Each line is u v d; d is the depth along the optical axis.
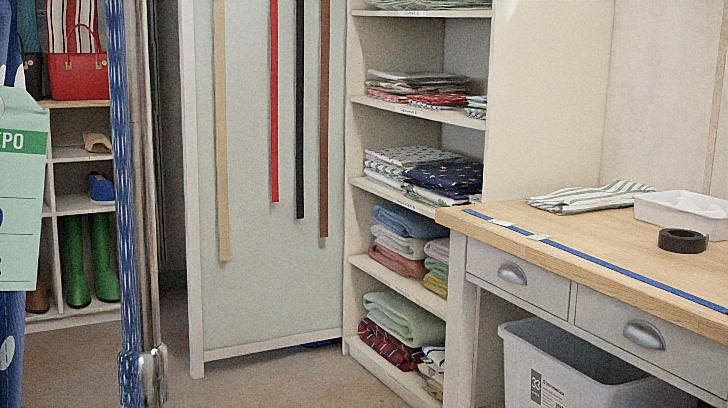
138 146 0.490
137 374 0.518
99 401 2.679
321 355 3.077
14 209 0.239
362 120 2.902
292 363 3.001
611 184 2.246
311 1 2.767
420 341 2.688
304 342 3.032
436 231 2.728
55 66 3.123
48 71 3.177
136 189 0.495
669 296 1.421
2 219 0.238
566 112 2.231
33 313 3.234
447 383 2.133
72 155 3.194
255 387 2.801
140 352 0.518
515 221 1.932
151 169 0.501
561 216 1.990
